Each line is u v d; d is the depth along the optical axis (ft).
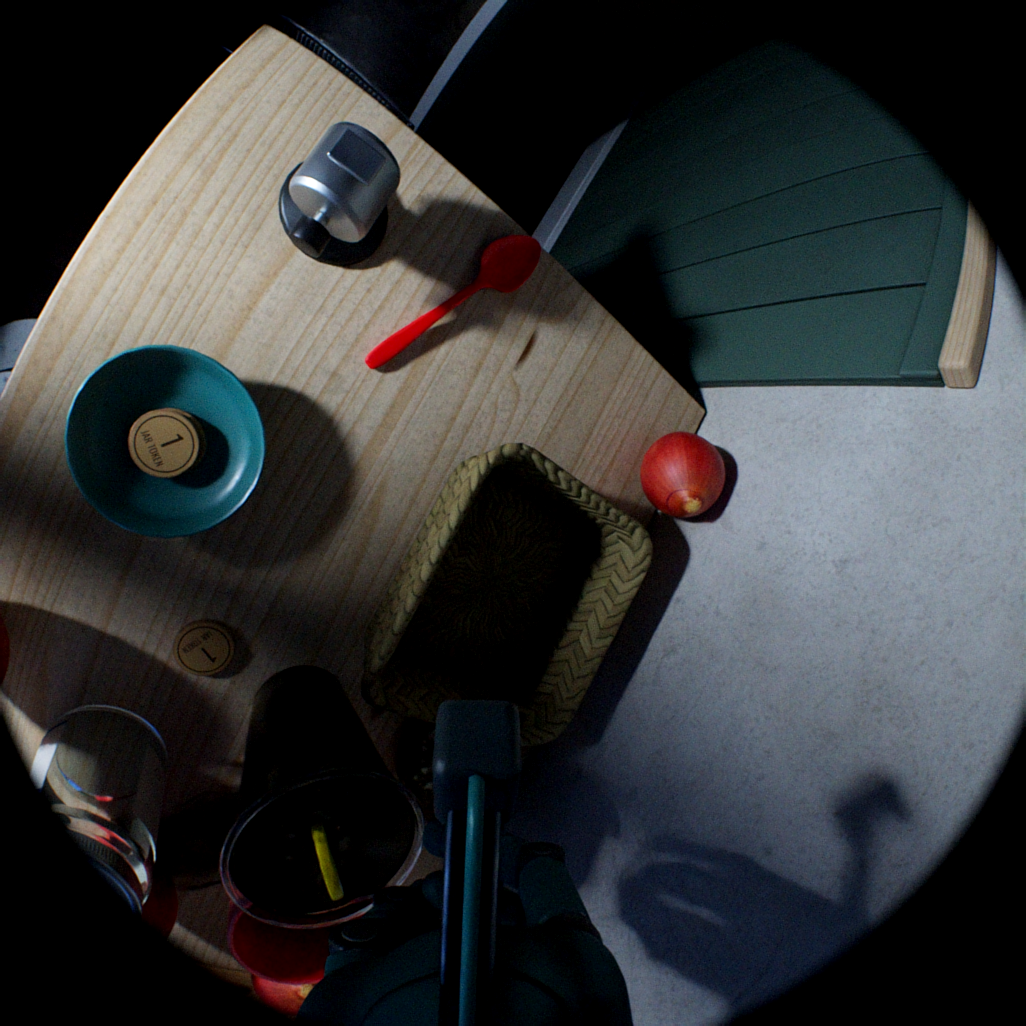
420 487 1.122
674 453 1.254
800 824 0.839
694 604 1.262
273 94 0.815
